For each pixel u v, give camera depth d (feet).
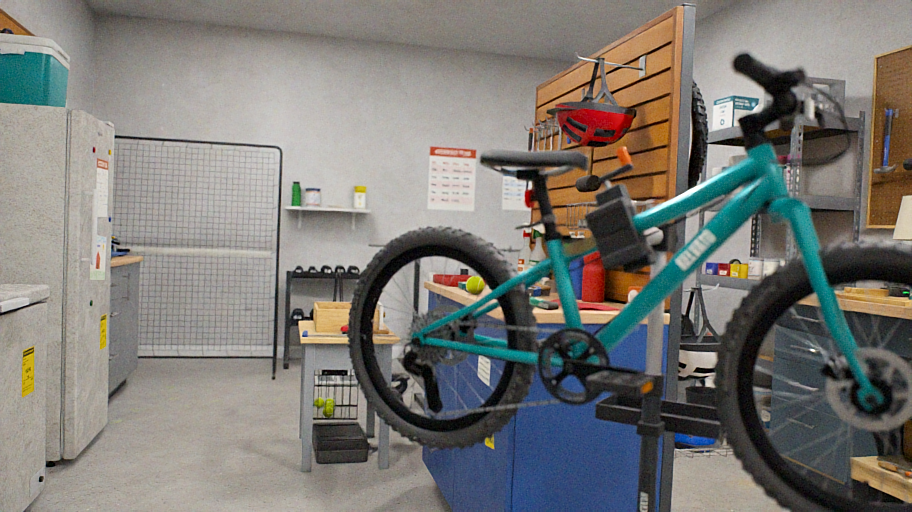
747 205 4.015
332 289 20.062
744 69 3.252
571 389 6.514
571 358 4.472
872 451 9.909
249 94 19.321
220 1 17.073
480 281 8.006
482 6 16.738
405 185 20.444
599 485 6.620
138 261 15.391
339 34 19.589
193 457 10.903
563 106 6.952
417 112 20.446
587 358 4.411
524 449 6.427
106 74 18.442
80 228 10.108
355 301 5.531
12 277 9.871
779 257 14.027
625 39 7.645
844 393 9.870
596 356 4.515
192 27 18.903
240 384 16.178
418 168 20.516
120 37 18.487
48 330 10.008
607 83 8.074
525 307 4.788
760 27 14.801
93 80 18.356
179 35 18.833
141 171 18.741
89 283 10.671
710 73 16.551
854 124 11.848
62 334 10.101
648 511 5.327
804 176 13.405
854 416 3.899
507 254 21.259
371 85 20.102
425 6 16.904
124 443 11.437
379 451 10.721
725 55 15.990
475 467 7.417
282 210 19.651
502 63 20.994
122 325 14.322
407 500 9.513
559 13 17.020
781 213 3.777
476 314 5.246
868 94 11.941
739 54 3.263
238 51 19.209
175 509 8.858
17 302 7.556
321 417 13.601
